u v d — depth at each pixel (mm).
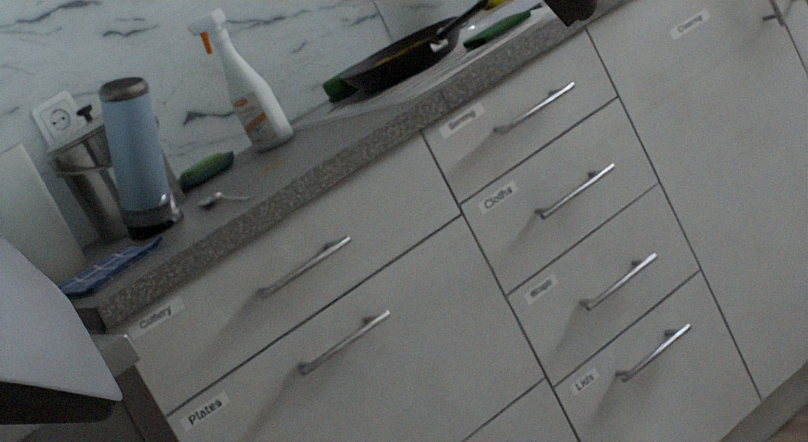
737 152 2691
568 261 2486
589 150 2522
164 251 2200
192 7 2830
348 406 2266
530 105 2467
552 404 2453
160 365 2121
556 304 2469
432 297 2351
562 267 2479
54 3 2693
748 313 2681
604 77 2548
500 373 2406
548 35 2470
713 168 2660
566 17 110
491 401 2394
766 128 2732
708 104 2663
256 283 2203
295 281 2235
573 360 2480
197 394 2156
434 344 2348
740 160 2694
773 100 2746
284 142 2674
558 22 2482
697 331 2618
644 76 2593
